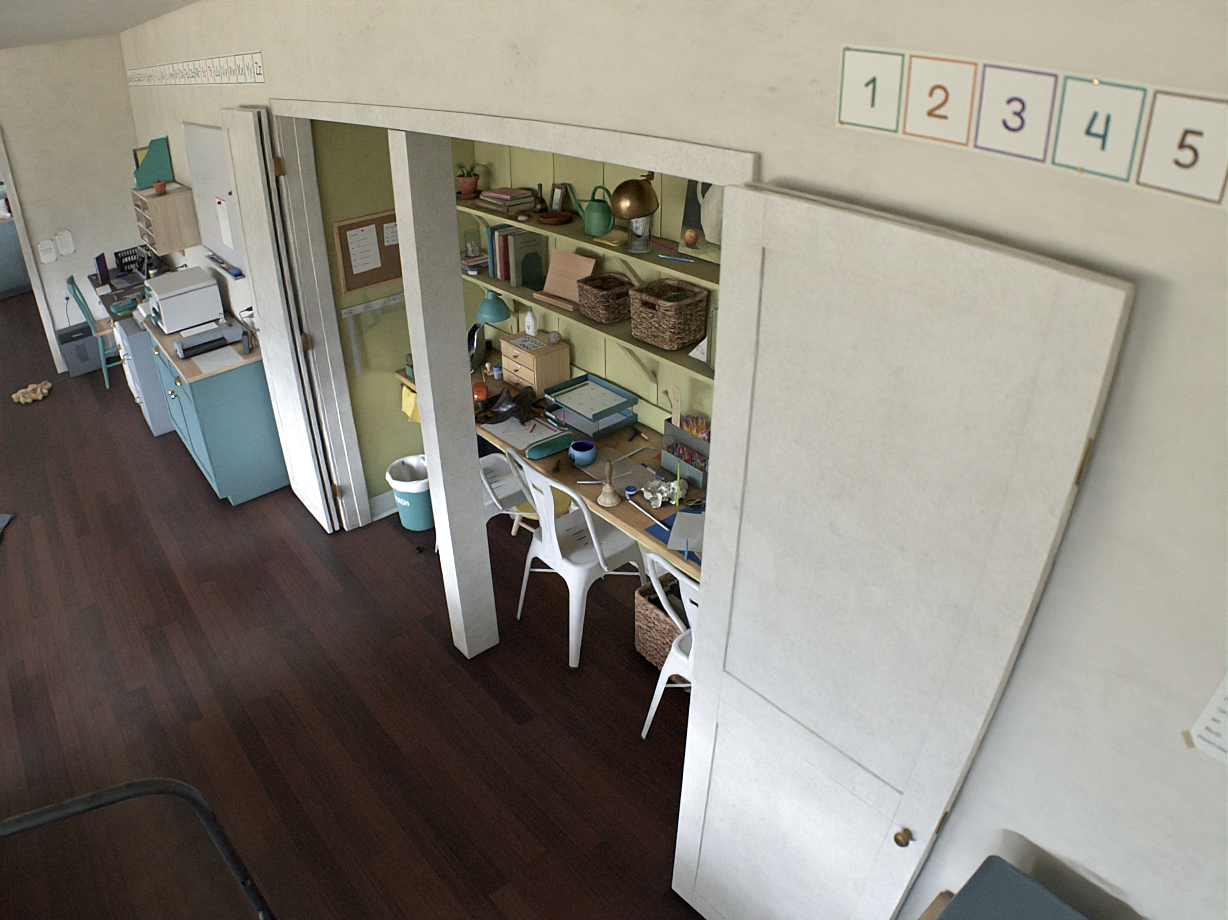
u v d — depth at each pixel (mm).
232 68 3222
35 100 4976
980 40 922
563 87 1596
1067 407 919
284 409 3856
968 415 1047
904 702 1314
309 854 2368
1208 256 798
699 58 1300
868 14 1031
